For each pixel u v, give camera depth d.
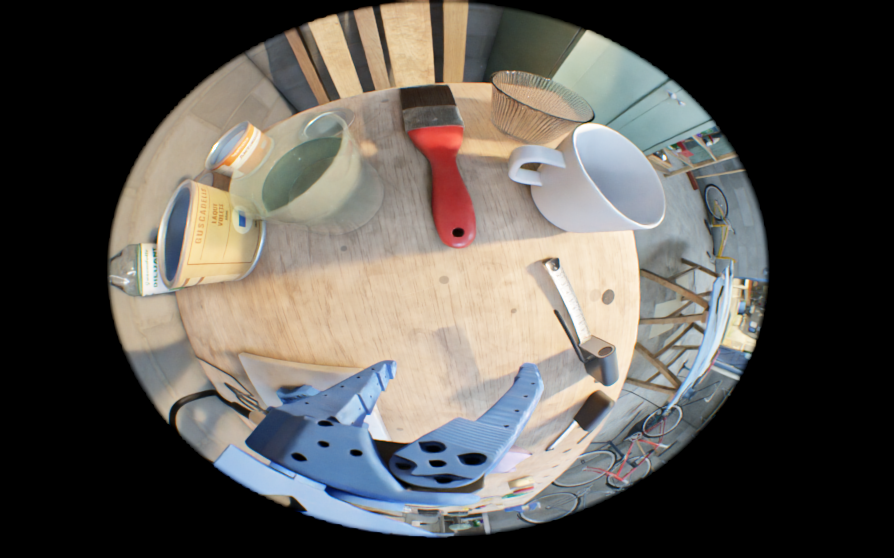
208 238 0.112
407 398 0.207
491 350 0.205
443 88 0.179
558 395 0.210
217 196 0.120
